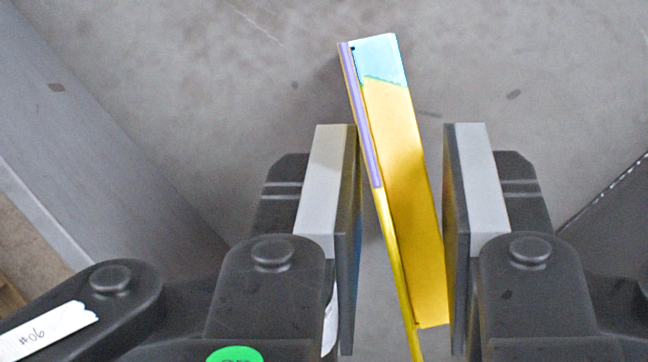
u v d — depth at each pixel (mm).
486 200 102
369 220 218
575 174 214
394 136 125
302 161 124
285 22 210
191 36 211
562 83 210
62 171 158
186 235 196
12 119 154
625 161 213
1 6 199
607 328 83
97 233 150
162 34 212
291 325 80
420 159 126
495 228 96
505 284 84
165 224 188
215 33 211
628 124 211
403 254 128
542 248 87
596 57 209
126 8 211
